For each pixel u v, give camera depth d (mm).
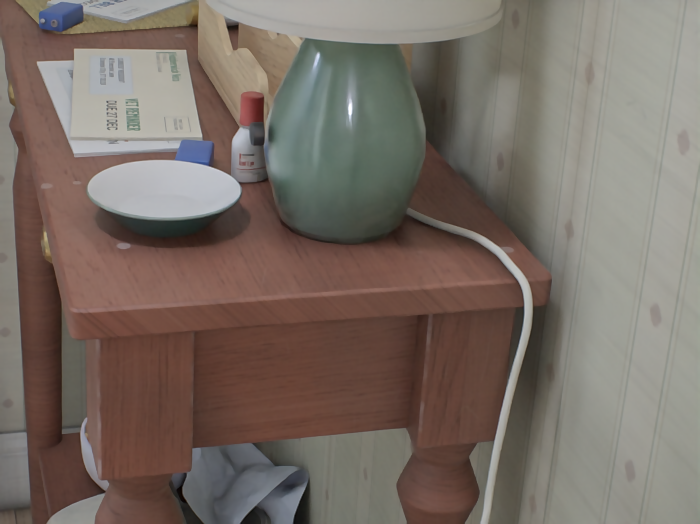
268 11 908
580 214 981
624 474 940
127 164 1060
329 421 1034
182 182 1063
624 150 913
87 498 1826
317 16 896
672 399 873
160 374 955
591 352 977
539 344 1061
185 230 996
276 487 1789
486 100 1132
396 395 1040
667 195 864
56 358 1881
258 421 1017
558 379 1032
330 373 1017
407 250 1013
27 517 2073
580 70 967
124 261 968
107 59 1348
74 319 904
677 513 875
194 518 1774
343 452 1598
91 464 1797
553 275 1030
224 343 984
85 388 2056
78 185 1083
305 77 982
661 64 861
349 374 1022
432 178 1141
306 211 1004
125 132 1174
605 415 962
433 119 1252
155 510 1010
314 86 977
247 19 918
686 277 848
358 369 1023
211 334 979
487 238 1041
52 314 1848
